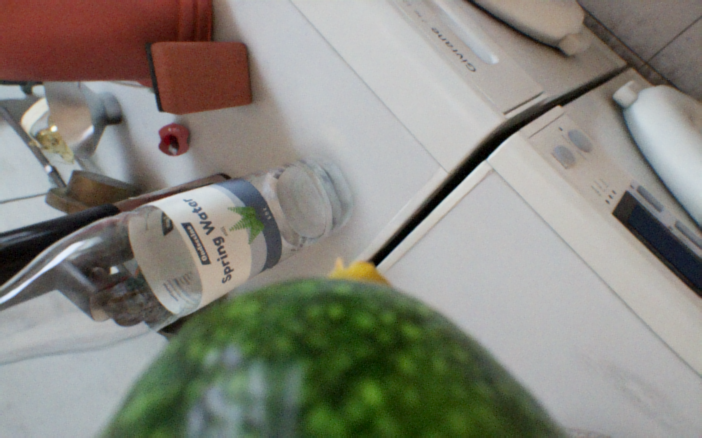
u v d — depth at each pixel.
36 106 0.686
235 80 0.439
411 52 0.343
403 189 0.386
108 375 0.691
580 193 0.315
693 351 0.294
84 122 0.650
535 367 0.367
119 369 0.703
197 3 0.436
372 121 0.383
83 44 0.385
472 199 0.350
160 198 0.465
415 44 0.344
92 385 0.673
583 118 0.455
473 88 0.336
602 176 0.351
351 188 0.423
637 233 0.317
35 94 0.933
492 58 0.398
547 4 0.527
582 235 0.310
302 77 0.414
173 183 0.620
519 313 0.359
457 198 0.356
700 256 0.345
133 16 0.401
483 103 0.331
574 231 0.313
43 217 0.786
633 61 0.949
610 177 0.358
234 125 0.498
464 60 0.358
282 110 0.445
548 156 0.327
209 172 0.559
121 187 0.629
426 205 0.418
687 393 0.305
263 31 0.425
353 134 0.400
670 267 0.310
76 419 0.640
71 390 0.657
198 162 0.566
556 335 0.346
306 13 0.388
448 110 0.338
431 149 0.357
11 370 0.640
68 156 0.741
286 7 0.399
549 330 0.348
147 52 0.391
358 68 0.374
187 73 0.395
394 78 0.356
